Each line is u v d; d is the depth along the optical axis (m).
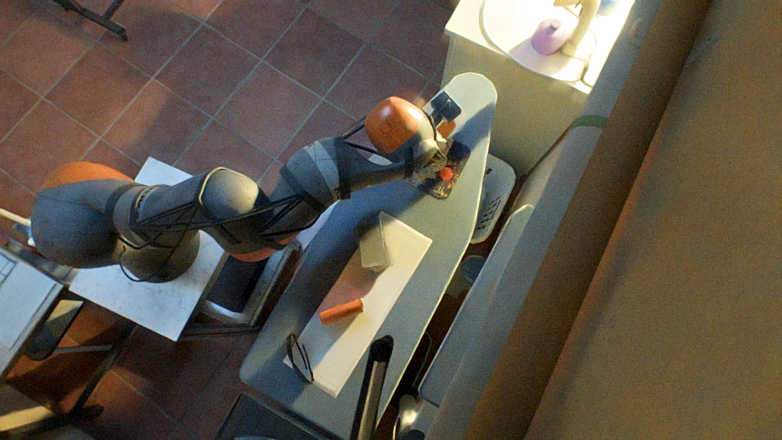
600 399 0.507
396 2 2.469
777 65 0.501
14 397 1.853
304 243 2.151
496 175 2.062
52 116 2.309
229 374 2.011
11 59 2.388
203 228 0.840
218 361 2.024
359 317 1.188
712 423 0.337
